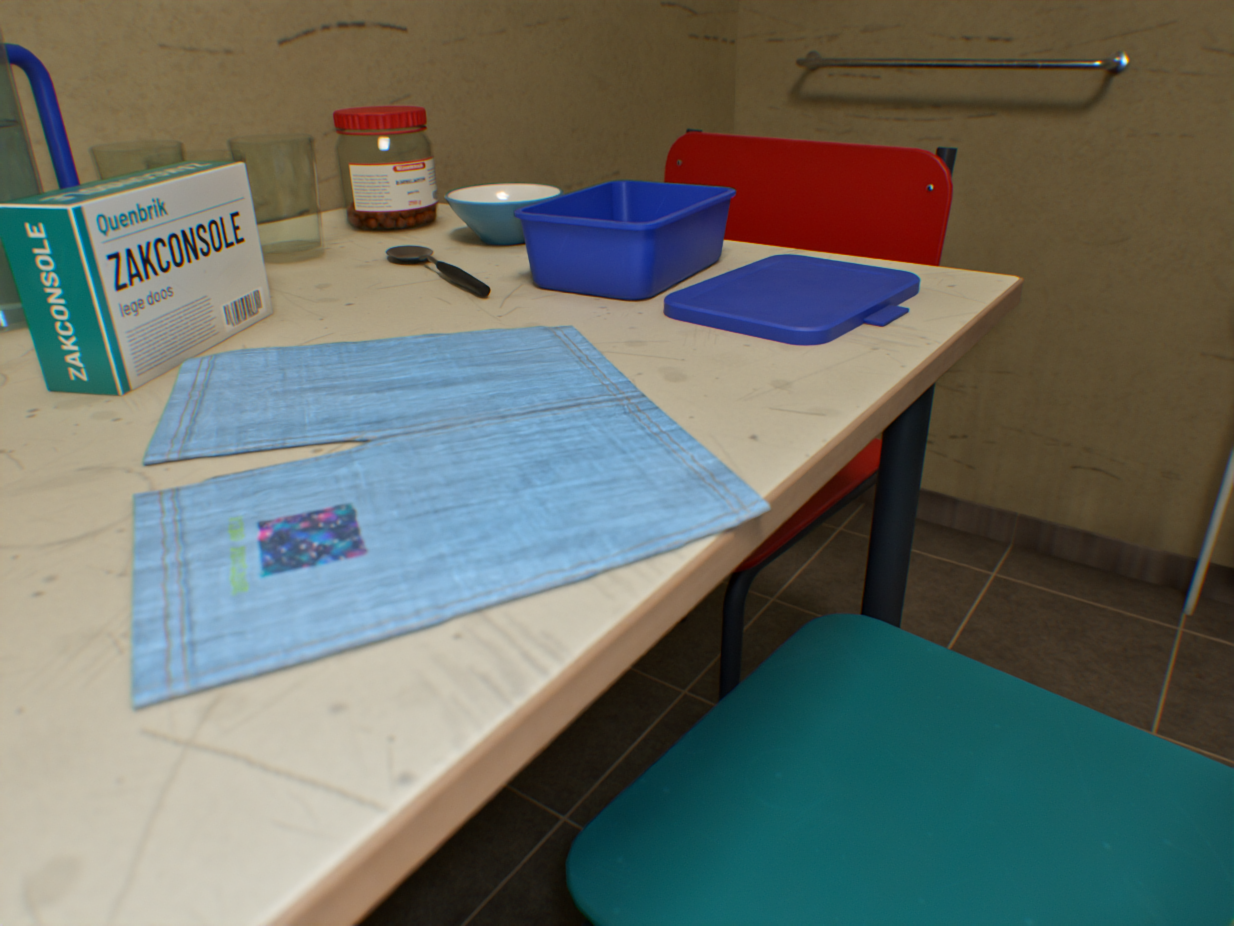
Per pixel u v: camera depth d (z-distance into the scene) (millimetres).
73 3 816
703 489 415
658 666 1464
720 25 1681
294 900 230
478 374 553
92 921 224
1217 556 1582
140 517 402
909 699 716
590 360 576
